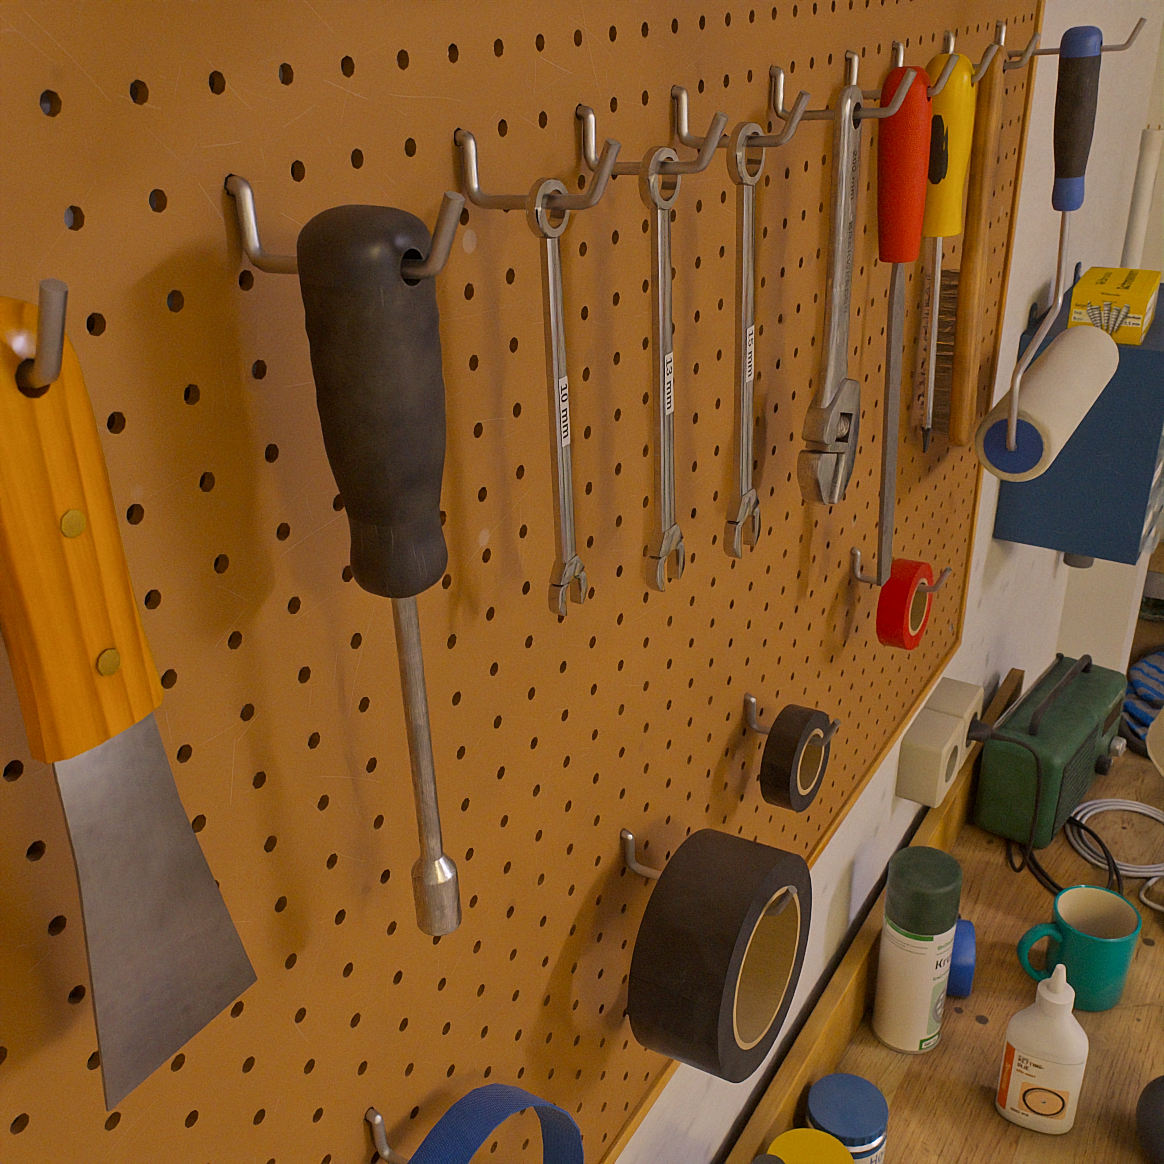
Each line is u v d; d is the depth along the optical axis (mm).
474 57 398
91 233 292
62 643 253
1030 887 1371
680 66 513
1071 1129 1090
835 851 1099
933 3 762
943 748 1207
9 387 232
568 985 617
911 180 661
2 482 236
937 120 708
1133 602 1943
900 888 1097
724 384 620
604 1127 702
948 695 1292
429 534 340
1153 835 1445
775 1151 957
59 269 287
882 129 657
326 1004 443
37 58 271
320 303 304
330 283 299
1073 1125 1094
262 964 407
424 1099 518
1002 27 886
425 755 376
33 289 282
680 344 568
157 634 337
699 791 714
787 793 719
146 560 328
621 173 456
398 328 305
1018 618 1655
